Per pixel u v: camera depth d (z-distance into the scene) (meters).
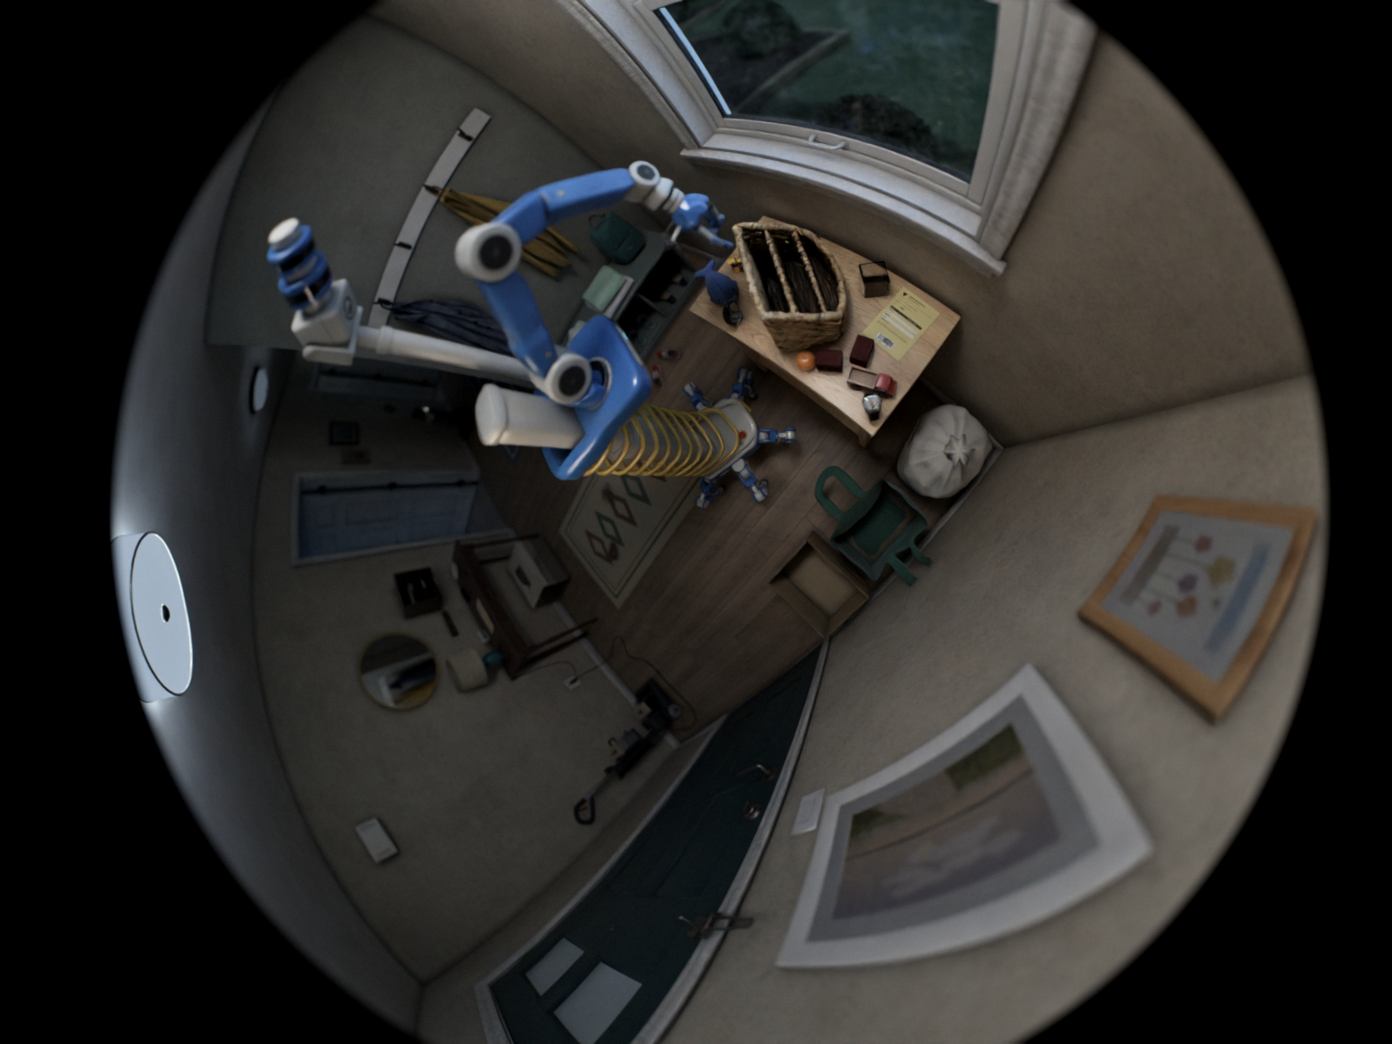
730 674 1.941
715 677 1.990
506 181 0.805
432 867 0.556
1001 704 0.347
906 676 0.707
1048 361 0.524
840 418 1.376
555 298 1.499
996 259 0.407
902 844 0.275
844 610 1.485
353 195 0.347
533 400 0.678
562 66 0.331
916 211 0.462
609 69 0.348
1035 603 0.446
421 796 0.817
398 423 2.570
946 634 0.689
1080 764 0.149
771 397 1.701
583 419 0.752
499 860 0.816
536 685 1.873
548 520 2.572
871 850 0.304
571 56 0.289
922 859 0.225
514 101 0.505
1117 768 0.106
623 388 0.694
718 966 0.203
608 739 1.884
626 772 1.743
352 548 2.039
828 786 0.566
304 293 0.156
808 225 0.820
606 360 0.706
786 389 1.662
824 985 0.110
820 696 1.075
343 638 1.045
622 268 1.516
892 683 0.739
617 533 2.223
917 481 1.180
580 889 0.704
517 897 0.692
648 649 2.209
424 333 1.040
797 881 0.341
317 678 0.763
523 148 0.724
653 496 2.065
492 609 1.776
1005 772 0.244
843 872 0.295
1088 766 0.137
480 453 3.102
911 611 0.992
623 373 0.691
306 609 0.914
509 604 2.231
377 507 2.131
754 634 1.850
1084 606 0.301
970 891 0.132
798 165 0.552
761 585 1.809
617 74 0.368
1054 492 0.590
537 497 2.622
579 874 0.858
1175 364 0.171
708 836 0.697
